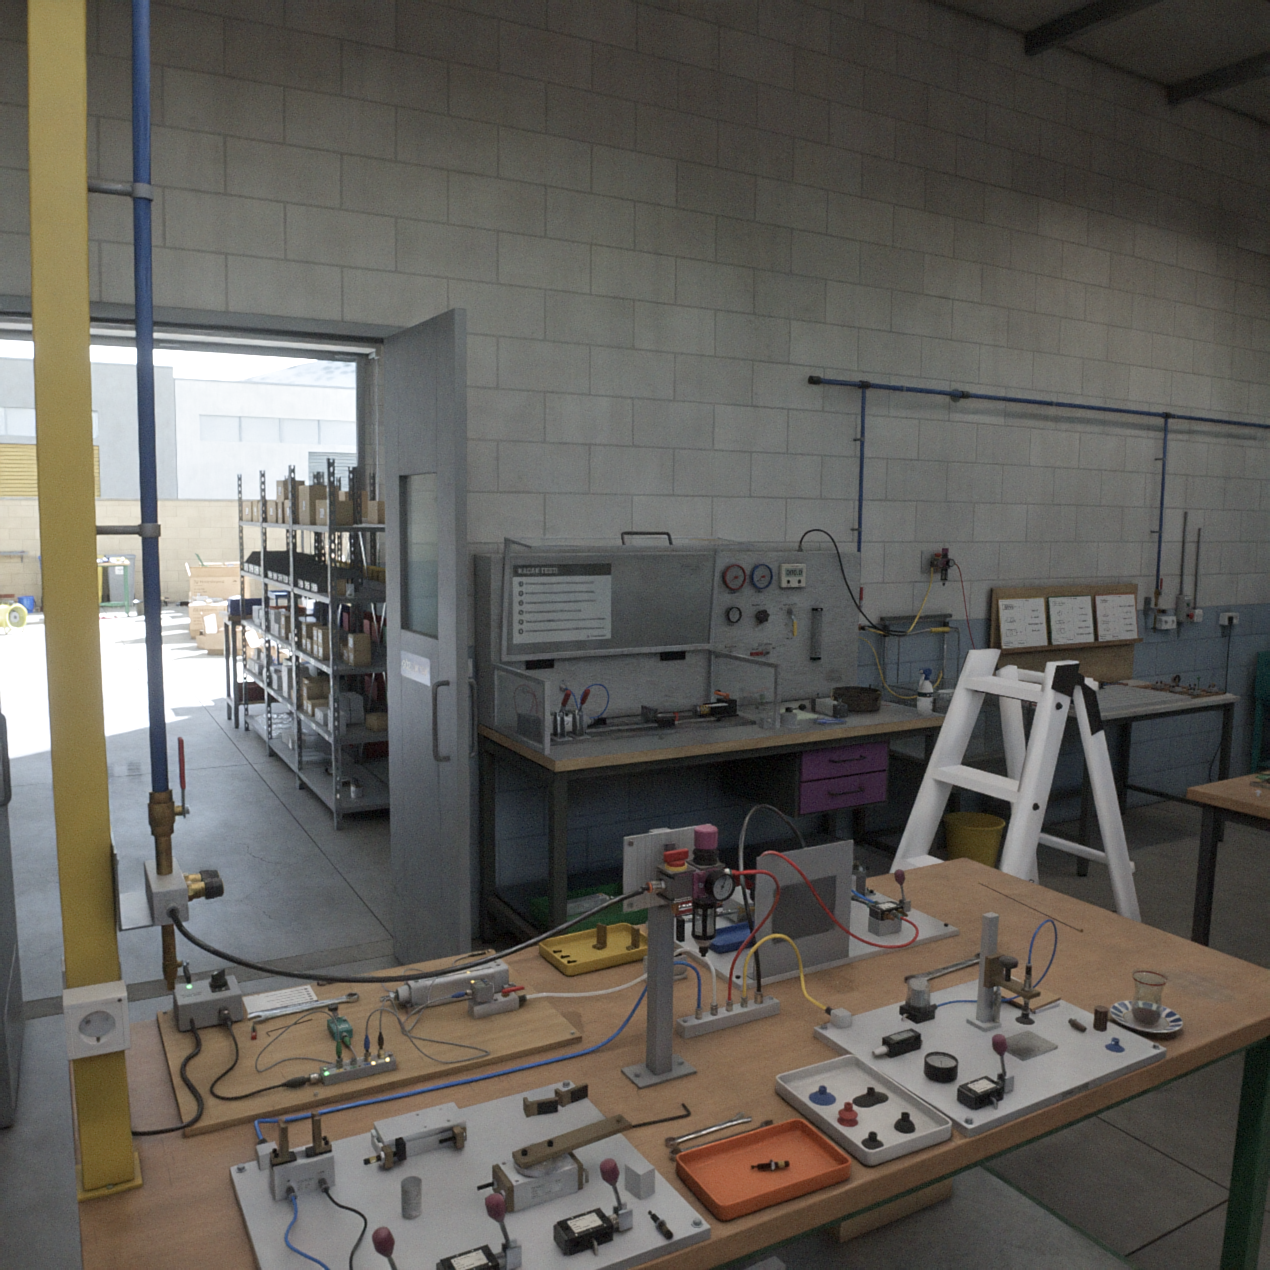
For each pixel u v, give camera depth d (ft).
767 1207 4.224
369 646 19.163
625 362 14.416
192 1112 4.759
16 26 10.574
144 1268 3.782
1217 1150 9.362
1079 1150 9.413
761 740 13.092
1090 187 18.534
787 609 15.438
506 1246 3.803
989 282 17.548
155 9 11.190
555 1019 5.751
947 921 7.305
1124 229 19.078
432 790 11.986
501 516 13.774
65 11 3.730
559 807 11.898
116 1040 4.046
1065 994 6.161
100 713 4.045
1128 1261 7.218
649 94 14.175
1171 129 19.482
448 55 12.805
